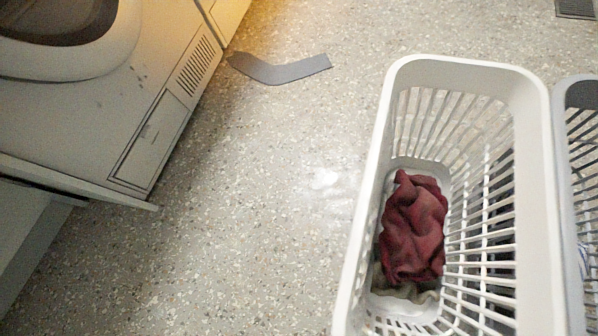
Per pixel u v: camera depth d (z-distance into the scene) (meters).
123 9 0.429
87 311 0.516
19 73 0.330
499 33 0.758
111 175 0.497
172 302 0.517
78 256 0.557
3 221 0.455
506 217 0.316
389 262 0.391
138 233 0.572
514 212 0.300
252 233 0.563
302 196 0.591
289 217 0.573
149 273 0.539
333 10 0.820
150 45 0.522
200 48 0.654
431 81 0.362
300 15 0.817
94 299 0.524
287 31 0.792
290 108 0.684
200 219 0.579
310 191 0.595
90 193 0.476
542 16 0.778
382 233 0.435
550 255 0.237
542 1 0.802
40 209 0.503
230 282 0.527
